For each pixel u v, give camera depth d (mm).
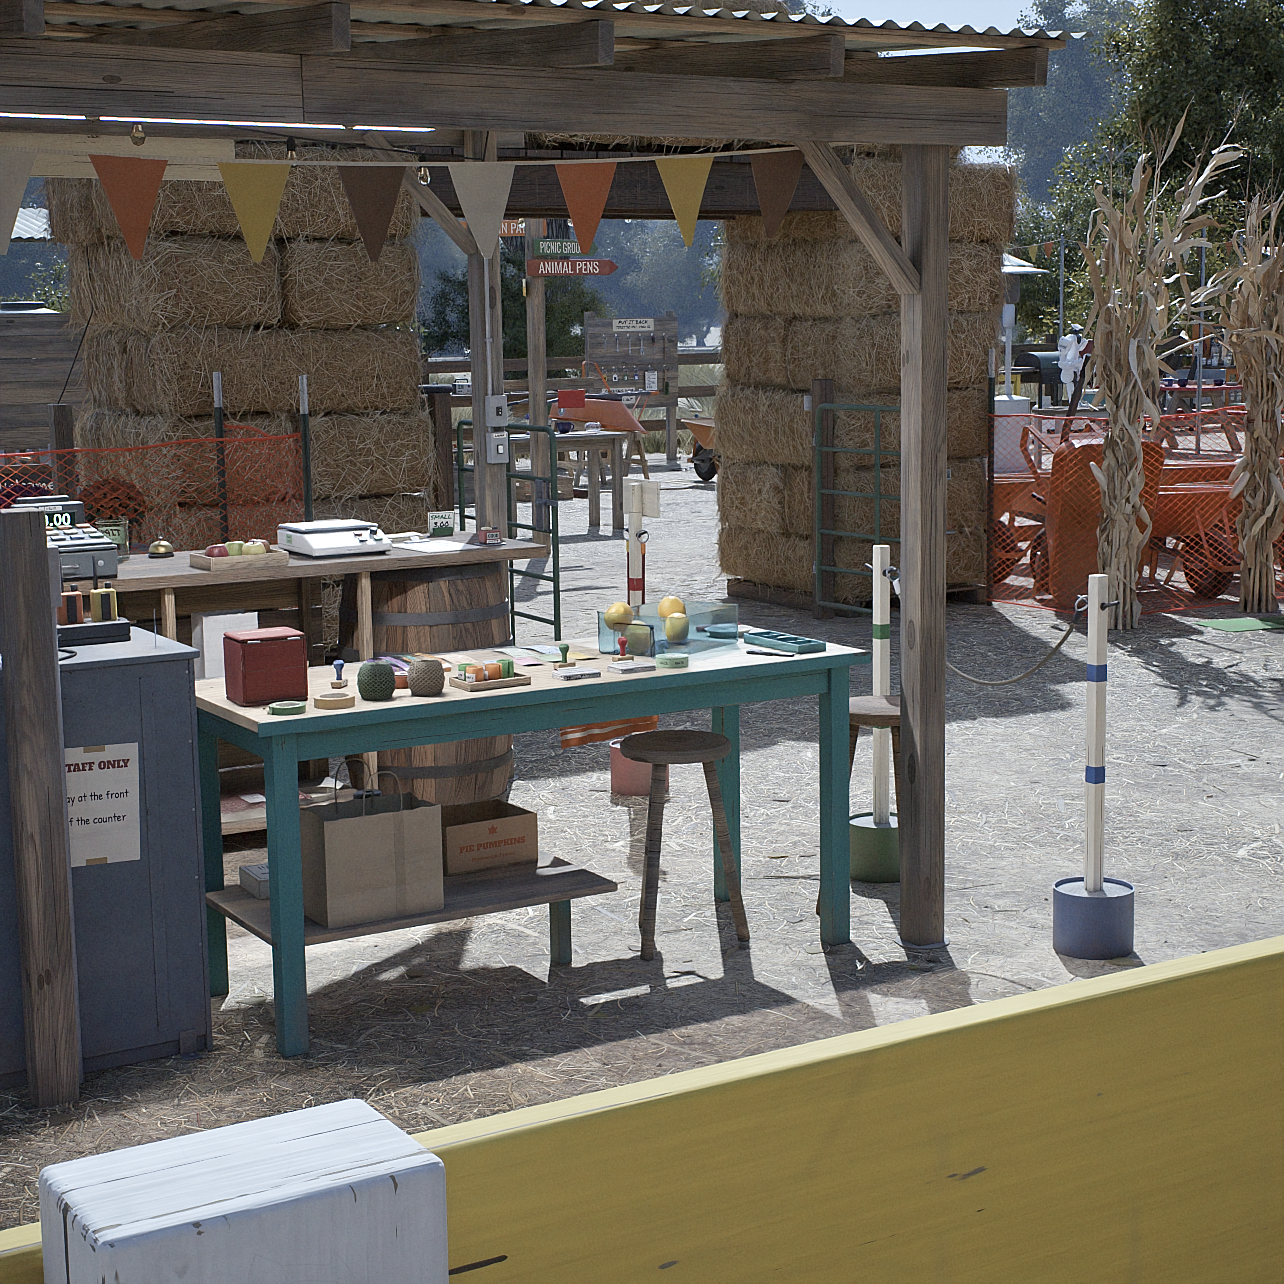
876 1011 5197
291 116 4478
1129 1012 662
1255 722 8700
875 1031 624
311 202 9882
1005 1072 638
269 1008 5300
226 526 9799
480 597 7170
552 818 7244
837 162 5235
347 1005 5312
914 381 5492
